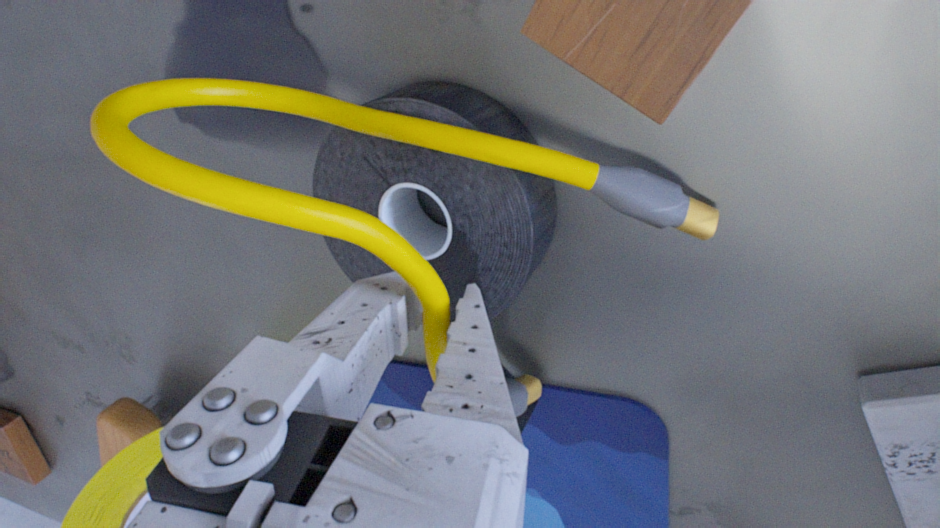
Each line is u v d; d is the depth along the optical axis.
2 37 0.293
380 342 0.166
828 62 0.159
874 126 0.162
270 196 0.136
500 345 0.251
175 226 0.304
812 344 0.196
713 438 0.228
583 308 0.226
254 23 0.229
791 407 0.209
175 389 0.377
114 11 0.255
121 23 0.257
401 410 0.122
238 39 0.235
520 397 0.225
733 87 0.171
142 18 0.250
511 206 0.188
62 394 0.449
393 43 0.209
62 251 0.358
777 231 0.184
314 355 0.131
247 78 0.242
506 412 0.130
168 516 0.108
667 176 0.191
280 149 0.252
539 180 0.196
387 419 0.120
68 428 0.473
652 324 0.217
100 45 0.268
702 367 0.216
